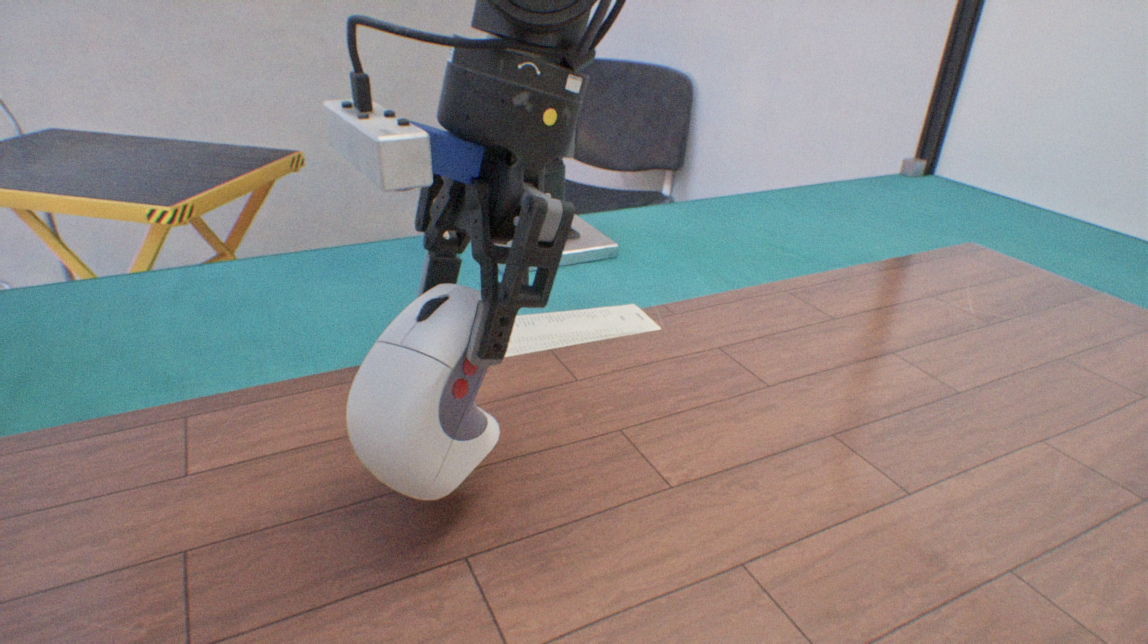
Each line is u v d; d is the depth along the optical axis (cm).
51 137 169.4
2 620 35.9
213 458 47.7
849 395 57.9
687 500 45.9
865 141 147.4
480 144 37.0
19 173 143.2
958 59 111.9
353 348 61.8
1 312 65.2
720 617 37.8
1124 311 74.6
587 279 77.0
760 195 107.5
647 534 43.0
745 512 45.1
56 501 43.5
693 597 38.9
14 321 63.8
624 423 53.2
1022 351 65.8
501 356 38.9
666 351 63.2
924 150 120.7
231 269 75.7
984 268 84.0
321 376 57.3
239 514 43.2
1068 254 89.8
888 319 70.7
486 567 40.2
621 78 203.8
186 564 39.6
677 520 44.2
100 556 39.8
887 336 67.4
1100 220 100.2
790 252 86.6
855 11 143.5
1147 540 44.2
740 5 174.0
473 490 45.9
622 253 84.2
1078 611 39.1
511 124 34.4
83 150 160.3
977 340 67.4
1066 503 47.0
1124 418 56.4
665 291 75.0
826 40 151.7
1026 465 50.5
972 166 115.9
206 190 138.4
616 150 210.4
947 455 51.2
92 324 63.8
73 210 133.2
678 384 58.4
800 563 41.4
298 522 42.8
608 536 42.7
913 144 137.2
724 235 91.1
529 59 33.4
